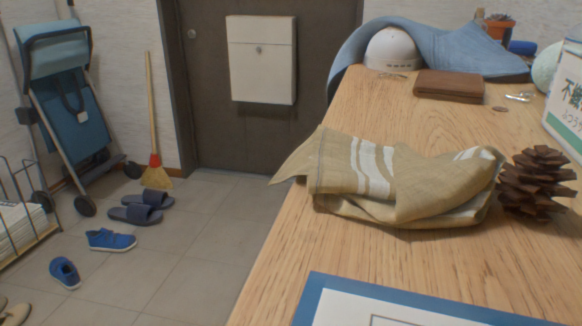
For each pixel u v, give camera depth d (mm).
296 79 1937
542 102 520
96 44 1968
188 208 1934
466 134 418
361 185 273
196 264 1562
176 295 1412
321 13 1766
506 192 268
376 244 249
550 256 238
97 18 1901
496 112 483
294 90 1927
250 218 1854
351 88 585
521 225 267
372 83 611
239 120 2123
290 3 1780
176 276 1500
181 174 2204
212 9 1883
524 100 515
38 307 1362
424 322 188
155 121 2093
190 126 2188
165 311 1345
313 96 1955
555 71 481
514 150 380
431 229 263
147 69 1919
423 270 227
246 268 1540
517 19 991
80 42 1766
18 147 1814
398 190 256
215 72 2030
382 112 484
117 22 1884
